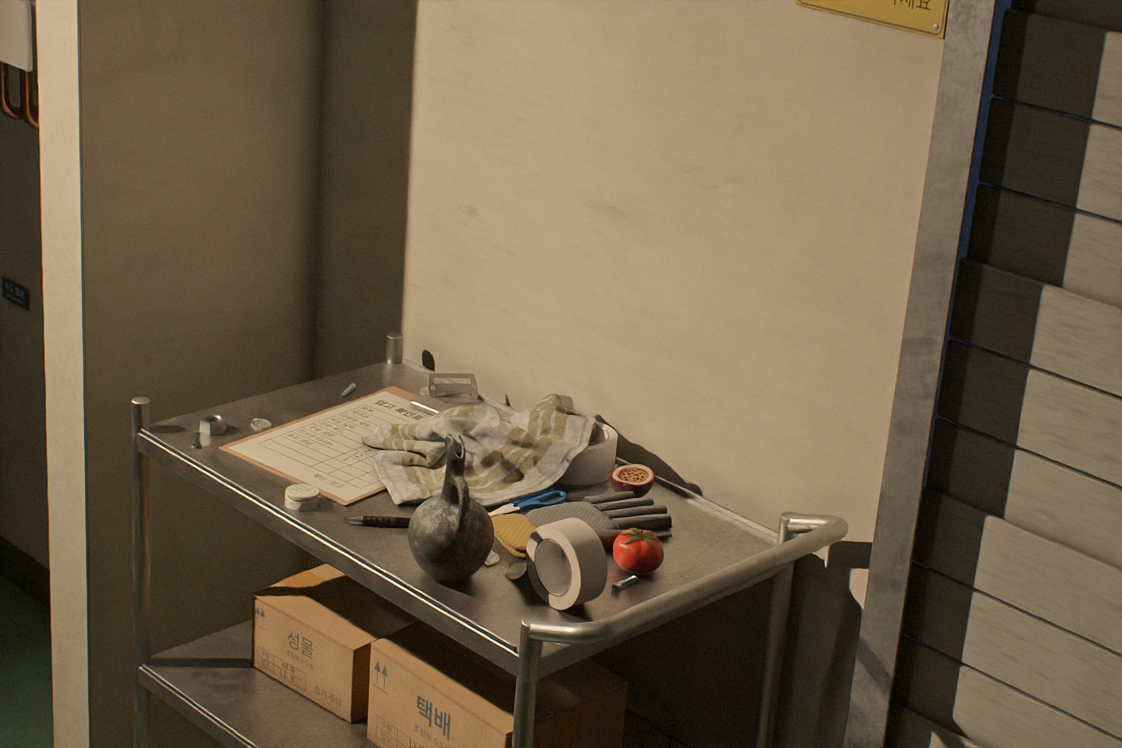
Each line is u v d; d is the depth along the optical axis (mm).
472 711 2278
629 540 2178
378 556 2191
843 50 2142
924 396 1968
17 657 3582
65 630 2871
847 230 2188
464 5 2570
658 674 2562
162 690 2553
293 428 2502
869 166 2148
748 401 2349
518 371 2640
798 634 2367
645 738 2508
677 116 2338
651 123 2371
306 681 2532
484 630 2038
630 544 2176
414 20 2648
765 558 2102
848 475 2260
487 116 2581
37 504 3720
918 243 1935
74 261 2635
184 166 2695
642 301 2444
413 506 2320
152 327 2740
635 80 2376
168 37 2612
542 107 2502
